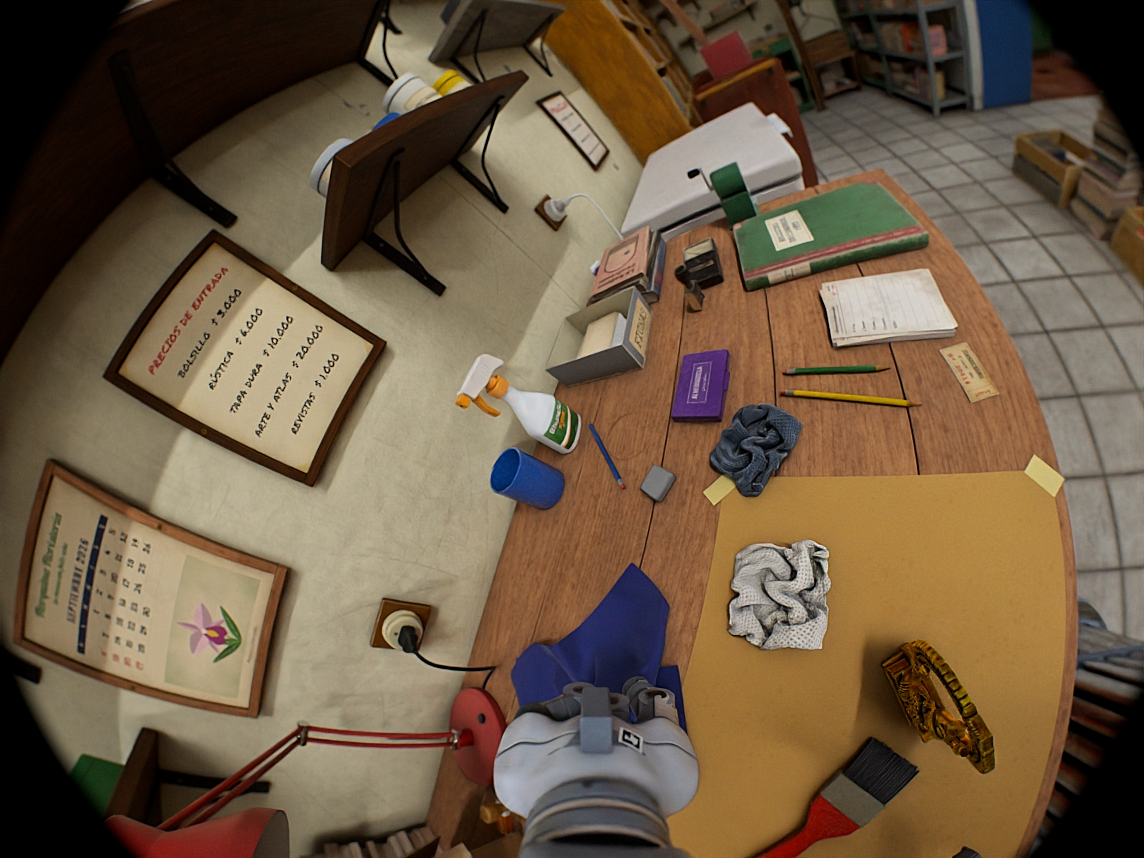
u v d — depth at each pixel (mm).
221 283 217
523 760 92
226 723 148
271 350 277
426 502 446
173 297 169
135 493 139
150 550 140
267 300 267
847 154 1250
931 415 190
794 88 1633
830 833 75
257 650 214
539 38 699
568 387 638
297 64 184
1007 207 442
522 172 629
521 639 405
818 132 1539
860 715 128
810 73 1349
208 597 185
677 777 81
